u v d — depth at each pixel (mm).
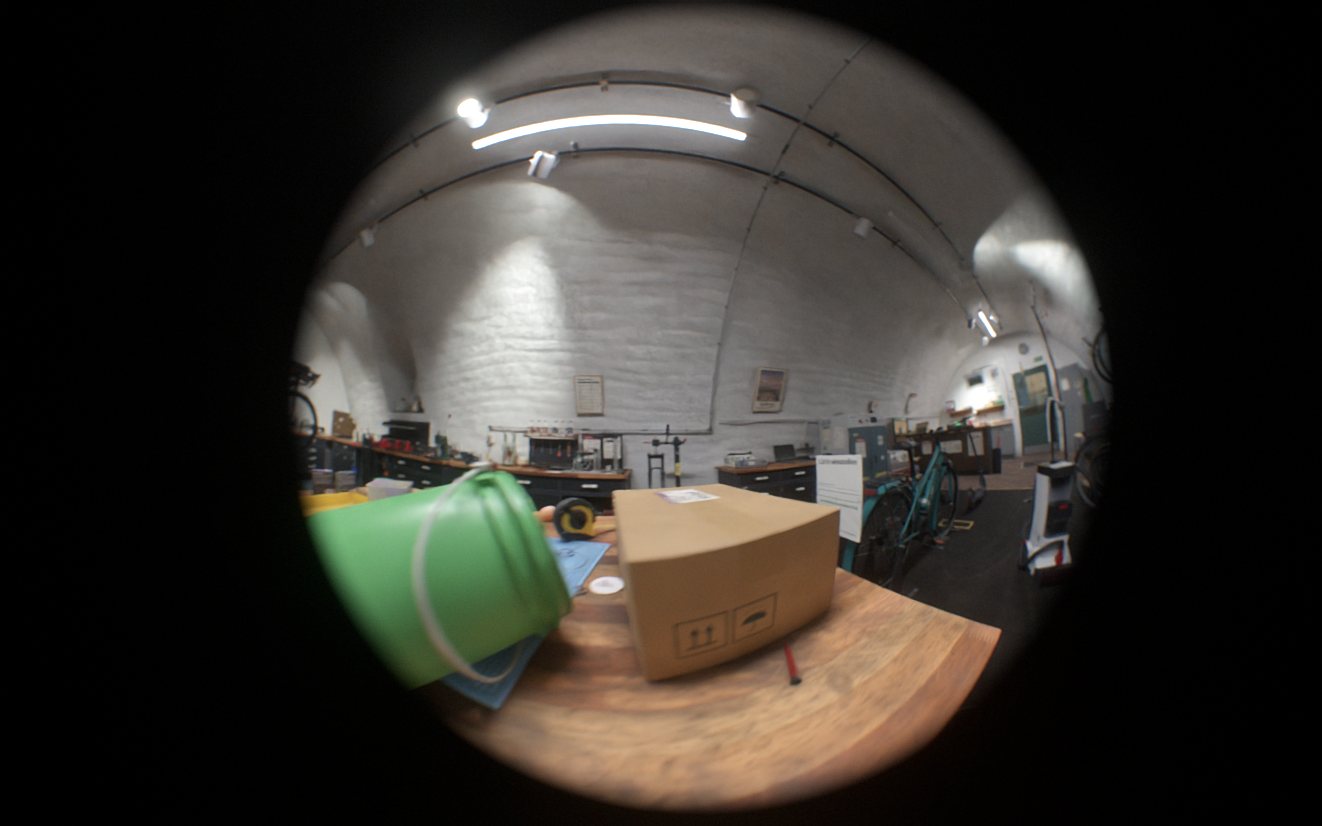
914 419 4067
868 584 205
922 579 800
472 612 61
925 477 1123
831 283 2163
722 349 2588
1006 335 2234
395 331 1393
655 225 1566
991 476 1857
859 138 640
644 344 2392
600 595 237
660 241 1696
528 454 2345
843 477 910
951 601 481
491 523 112
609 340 2272
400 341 1568
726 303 2222
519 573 102
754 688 92
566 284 1813
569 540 403
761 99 548
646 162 1043
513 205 1042
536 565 119
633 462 2661
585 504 459
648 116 632
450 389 1947
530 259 1528
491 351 1969
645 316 2223
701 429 2784
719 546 152
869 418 2711
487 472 147
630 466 2657
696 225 1608
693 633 126
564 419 2454
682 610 129
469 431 2125
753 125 761
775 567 164
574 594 225
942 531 1240
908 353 3164
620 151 917
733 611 142
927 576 800
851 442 2548
